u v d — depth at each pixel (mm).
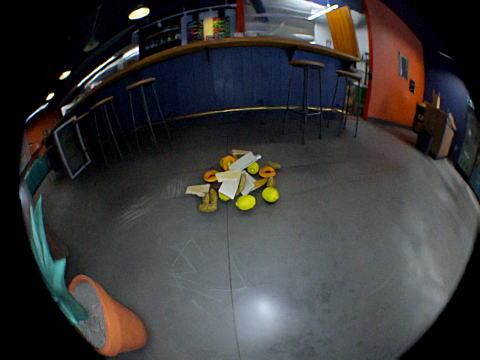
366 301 312
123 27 1438
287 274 484
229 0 1977
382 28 985
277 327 317
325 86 1747
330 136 1516
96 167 1257
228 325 327
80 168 1198
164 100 1602
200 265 518
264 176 939
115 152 1548
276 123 1840
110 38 1515
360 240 548
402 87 1792
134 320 218
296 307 372
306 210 734
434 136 1089
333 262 493
